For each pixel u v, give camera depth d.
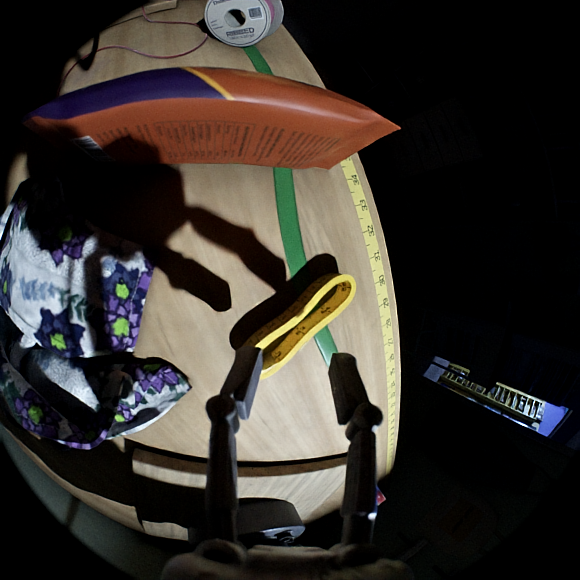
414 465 0.600
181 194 0.100
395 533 0.306
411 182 1.294
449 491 0.351
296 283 0.140
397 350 0.207
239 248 0.121
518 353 0.941
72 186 0.061
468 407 0.714
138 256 0.092
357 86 1.052
